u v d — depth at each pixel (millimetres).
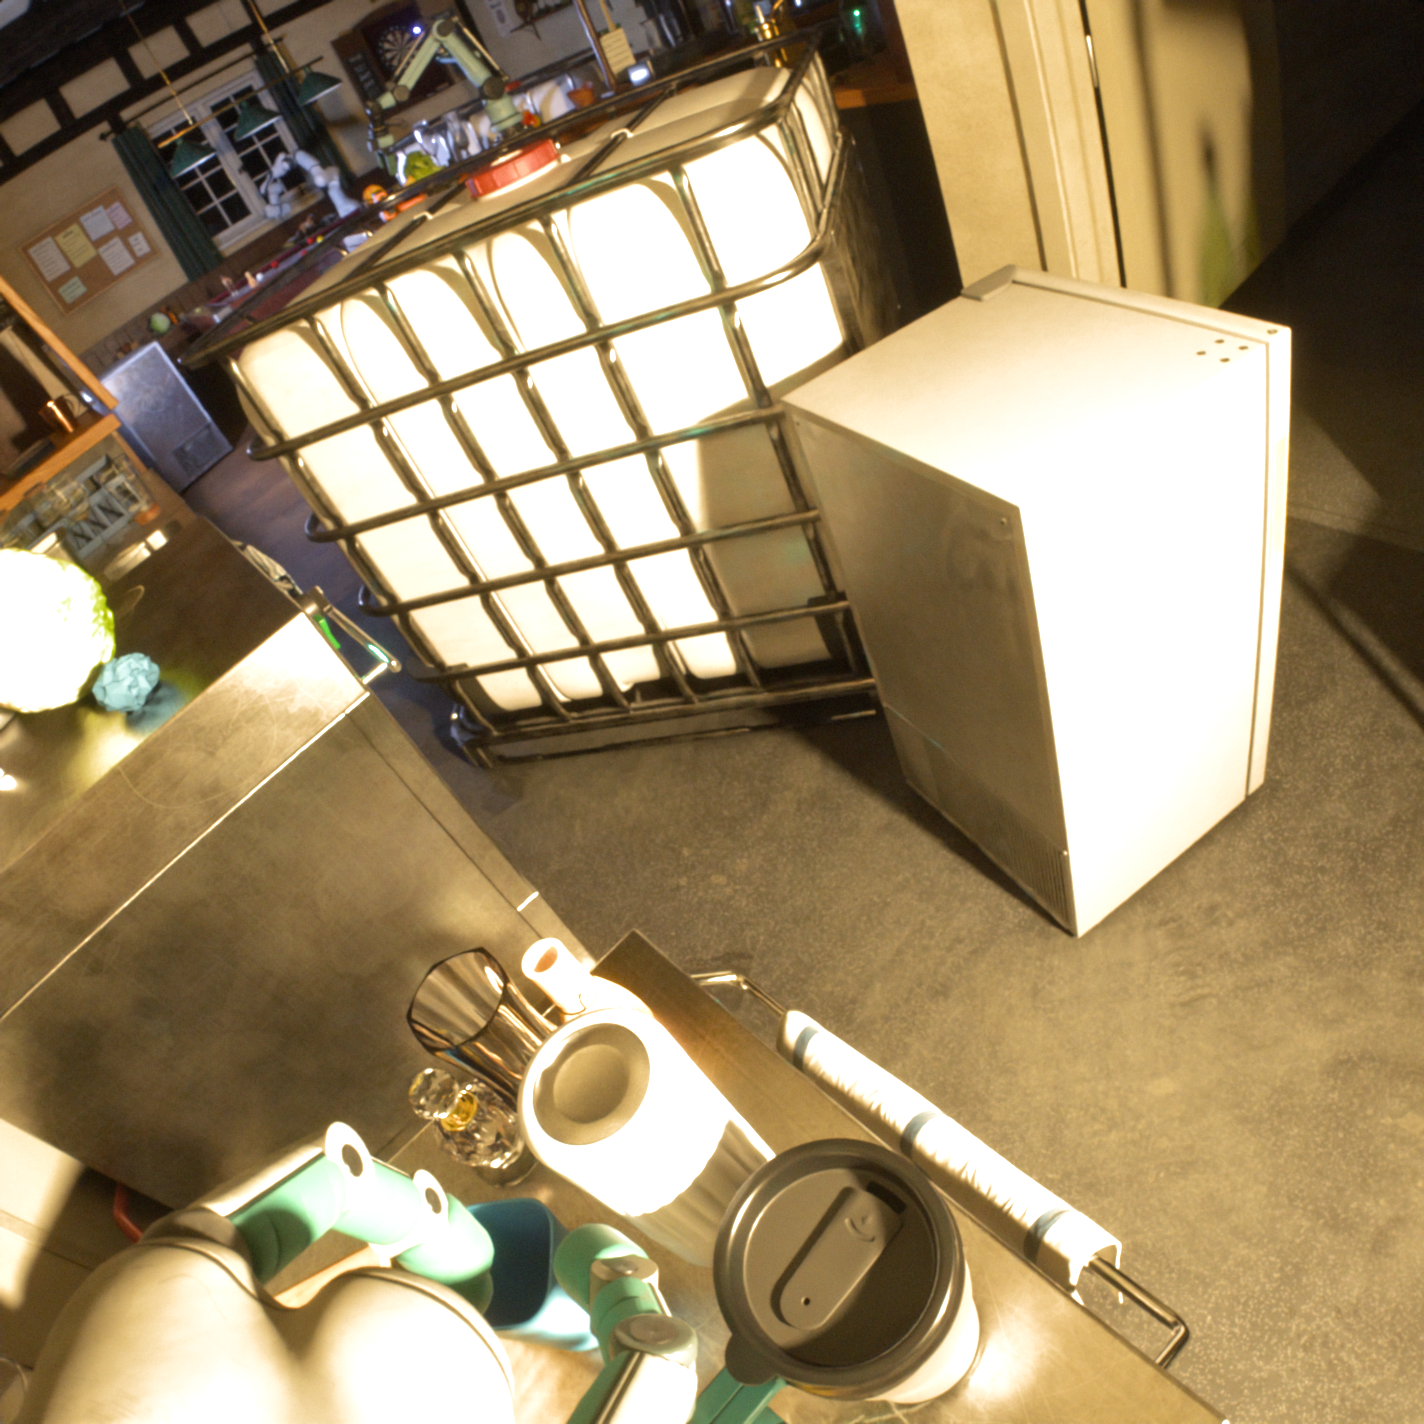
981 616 1121
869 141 2082
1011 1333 400
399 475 1731
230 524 4615
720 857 1874
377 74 7099
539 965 541
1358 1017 1208
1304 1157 1116
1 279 2000
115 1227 812
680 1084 338
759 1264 323
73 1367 117
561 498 1717
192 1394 117
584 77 3906
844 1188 332
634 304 1412
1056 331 1130
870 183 2177
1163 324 1056
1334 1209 1056
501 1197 546
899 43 1821
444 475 1716
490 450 1660
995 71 1572
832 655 1917
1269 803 1499
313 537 1858
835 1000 1562
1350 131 2772
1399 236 2615
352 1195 211
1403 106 3048
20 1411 114
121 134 6077
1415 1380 879
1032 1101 1321
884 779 1860
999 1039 1408
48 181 5977
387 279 1403
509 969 1052
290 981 873
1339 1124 1124
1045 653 1039
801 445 1293
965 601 1136
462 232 1322
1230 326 1004
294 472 1772
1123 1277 455
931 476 1025
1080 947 1461
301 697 781
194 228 6727
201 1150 870
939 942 1566
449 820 927
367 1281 141
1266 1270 1042
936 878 1656
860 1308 300
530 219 1303
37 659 737
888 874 1700
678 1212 361
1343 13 2485
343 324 1537
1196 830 1470
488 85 2754
